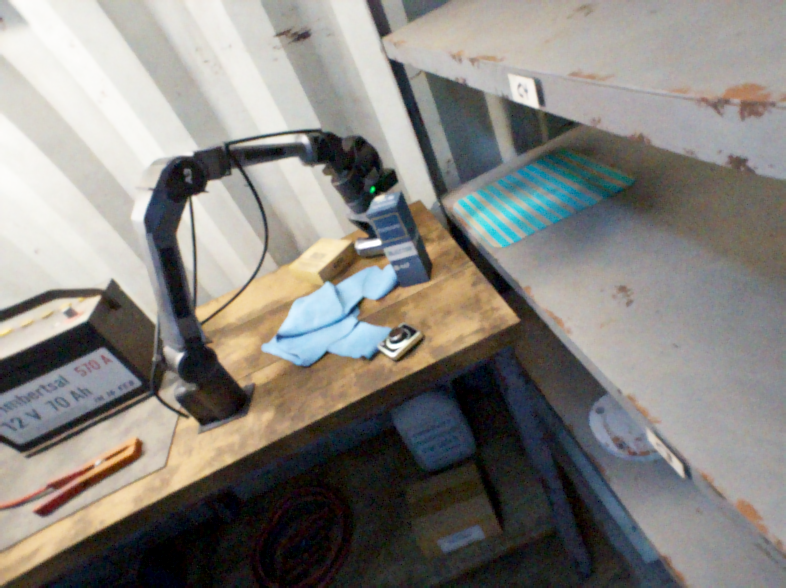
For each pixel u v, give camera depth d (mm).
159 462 791
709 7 337
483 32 606
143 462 808
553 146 1147
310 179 1148
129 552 1669
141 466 802
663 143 289
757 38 272
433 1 1053
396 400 745
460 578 1321
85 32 929
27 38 955
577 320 675
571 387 1044
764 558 723
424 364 727
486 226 973
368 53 1055
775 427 477
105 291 932
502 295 1380
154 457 807
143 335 1005
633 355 594
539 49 441
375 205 845
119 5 932
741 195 750
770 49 256
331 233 1240
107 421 956
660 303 643
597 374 617
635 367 580
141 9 953
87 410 945
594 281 725
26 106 983
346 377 776
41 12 922
